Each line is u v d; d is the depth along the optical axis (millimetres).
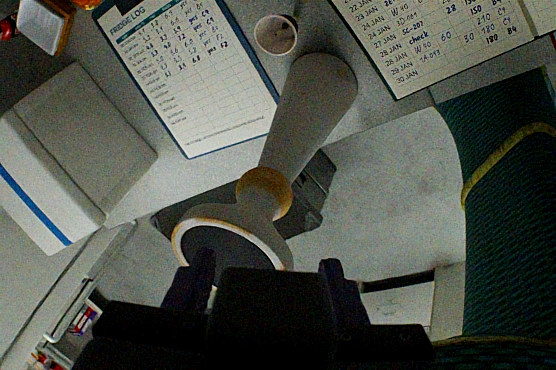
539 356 259
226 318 92
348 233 2017
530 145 606
